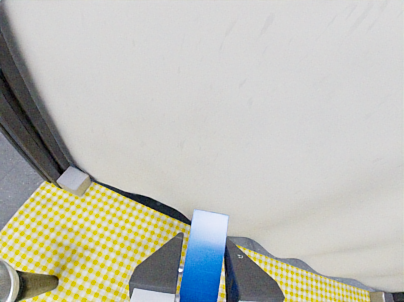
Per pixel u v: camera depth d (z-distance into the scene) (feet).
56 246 0.838
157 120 0.550
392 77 0.255
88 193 1.040
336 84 0.304
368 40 0.241
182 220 2.266
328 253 0.925
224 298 0.918
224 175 0.648
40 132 0.691
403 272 0.803
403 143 0.313
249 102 0.414
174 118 0.523
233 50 0.339
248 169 0.565
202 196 0.841
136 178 0.933
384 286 1.069
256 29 0.301
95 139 0.717
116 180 1.004
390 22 0.212
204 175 0.717
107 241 0.926
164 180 0.869
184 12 0.305
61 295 0.730
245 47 0.329
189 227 1.098
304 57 0.302
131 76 0.440
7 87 0.508
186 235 1.065
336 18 0.244
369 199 0.529
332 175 0.443
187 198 0.945
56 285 0.728
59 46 0.418
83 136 0.727
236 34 0.315
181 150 0.639
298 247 0.926
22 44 0.467
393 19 0.208
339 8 0.234
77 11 0.334
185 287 0.388
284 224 0.834
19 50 0.498
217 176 0.675
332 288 1.098
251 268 0.357
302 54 0.300
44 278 0.624
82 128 0.682
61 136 0.854
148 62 0.402
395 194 0.476
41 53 0.452
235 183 0.645
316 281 1.102
